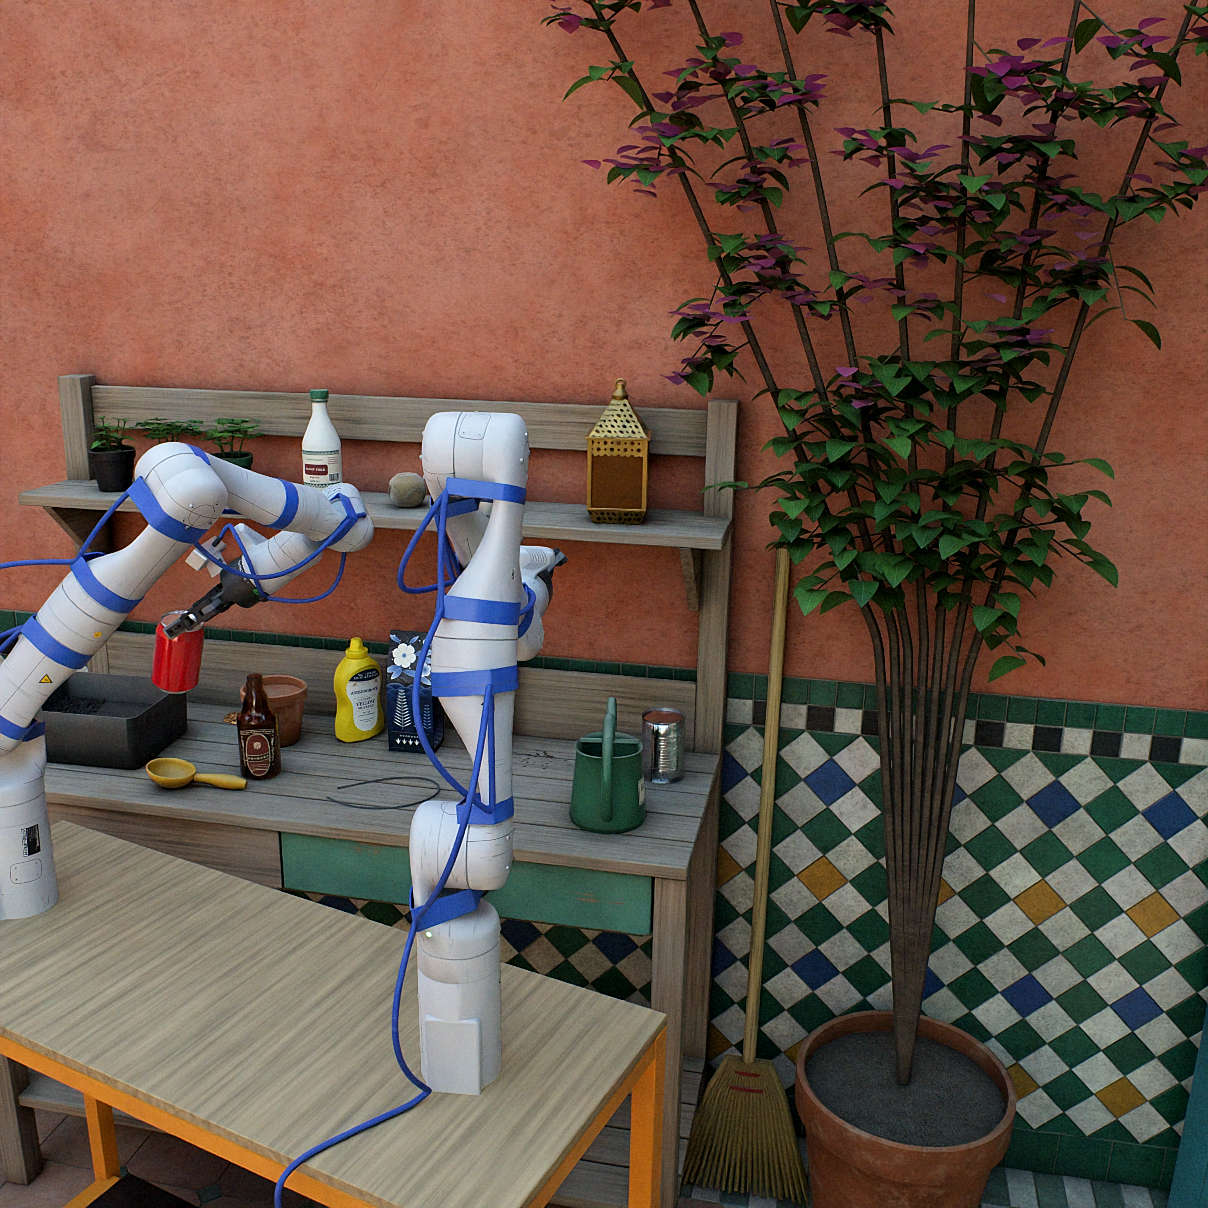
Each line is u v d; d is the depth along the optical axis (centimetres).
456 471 124.3
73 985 150.1
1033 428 198.4
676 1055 187.8
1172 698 205.5
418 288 213.5
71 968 153.7
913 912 205.7
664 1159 193.6
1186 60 179.4
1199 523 197.0
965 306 195.5
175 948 158.8
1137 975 219.6
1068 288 174.2
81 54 214.6
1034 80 163.8
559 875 184.3
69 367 231.9
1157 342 177.6
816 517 187.9
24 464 239.7
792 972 234.0
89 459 230.3
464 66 201.6
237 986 150.9
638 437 196.0
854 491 195.5
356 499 179.6
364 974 154.1
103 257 224.3
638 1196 152.5
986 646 209.7
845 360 201.7
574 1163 127.9
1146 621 202.9
